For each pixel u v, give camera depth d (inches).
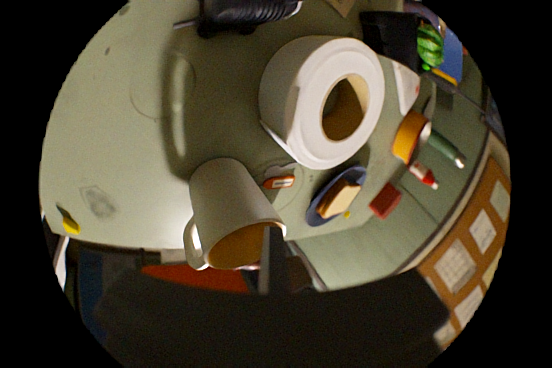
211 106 5.47
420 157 27.65
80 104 2.11
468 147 17.39
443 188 22.91
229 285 20.62
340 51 3.95
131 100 3.59
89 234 4.83
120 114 3.60
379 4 3.81
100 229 5.27
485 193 13.20
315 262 44.58
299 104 4.82
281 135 5.70
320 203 14.11
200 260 6.00
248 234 7.61
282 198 11.57
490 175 11.95
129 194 5.58
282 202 11.90
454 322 9.88
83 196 3.88
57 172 2.26
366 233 35.71
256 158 8.22
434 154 24.90
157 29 2.44
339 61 4.24
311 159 6.91
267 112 5.87
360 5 3.94
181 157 6.14
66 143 2.27
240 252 7.02
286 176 9.89
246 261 6.76
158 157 5.54
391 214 31.91
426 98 14.22
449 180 21.80
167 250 50.83
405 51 4.00
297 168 10.28
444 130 22.44
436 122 23.94
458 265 16.10
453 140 20.70
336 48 3.85
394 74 8.60
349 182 15.20
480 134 13.81
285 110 4.81
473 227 15.08
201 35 3.39
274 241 3.08
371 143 13.09
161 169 5.92
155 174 5.88
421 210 26.50
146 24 2.04
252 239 7.43
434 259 21.54
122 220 5.99
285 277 2.08
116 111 3.43
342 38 3.63
